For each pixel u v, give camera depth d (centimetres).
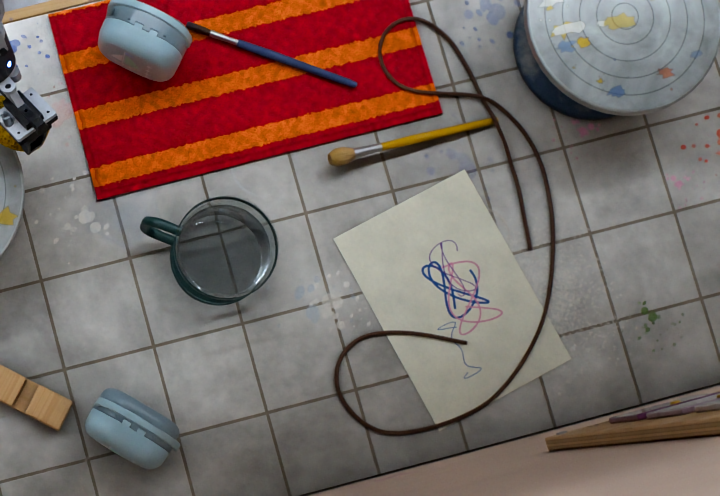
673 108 183.6
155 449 168.8
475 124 182.0
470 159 182.7
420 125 183.3
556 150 182.9
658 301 180.6
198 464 178.0
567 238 181.5
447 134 181.7
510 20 185.0
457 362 179.5
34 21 184.8
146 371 179.4
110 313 180.3
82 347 179.7
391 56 183.9
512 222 181.8
